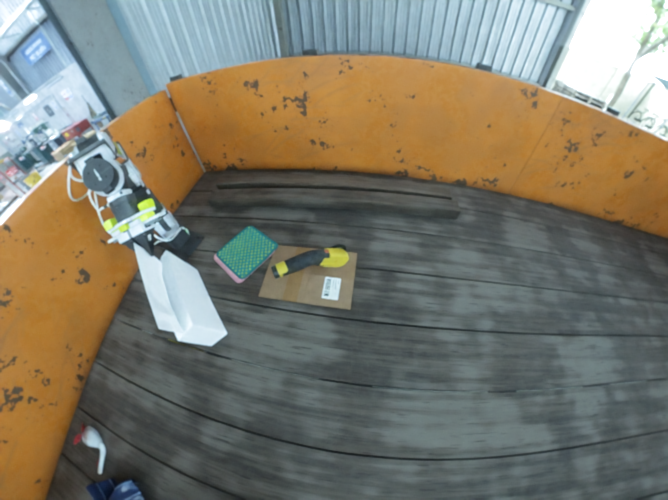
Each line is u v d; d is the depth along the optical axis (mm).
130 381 562
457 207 815
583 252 724
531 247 754
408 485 401
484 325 608
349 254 774
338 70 658
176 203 987
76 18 668
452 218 842
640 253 692
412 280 710
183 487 397
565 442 380
